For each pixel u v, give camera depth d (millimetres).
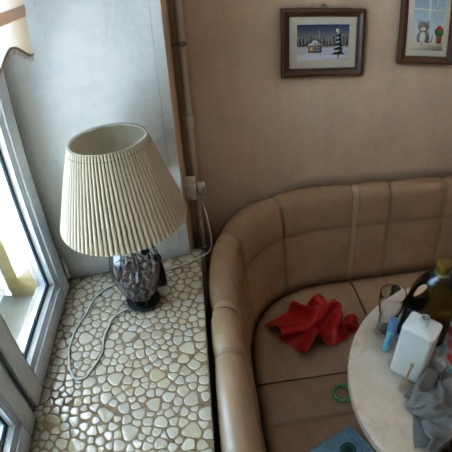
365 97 1527
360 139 1626
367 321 1246
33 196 1052
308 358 1484
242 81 1457
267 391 1387
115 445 845
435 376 1021
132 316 1174
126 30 971
